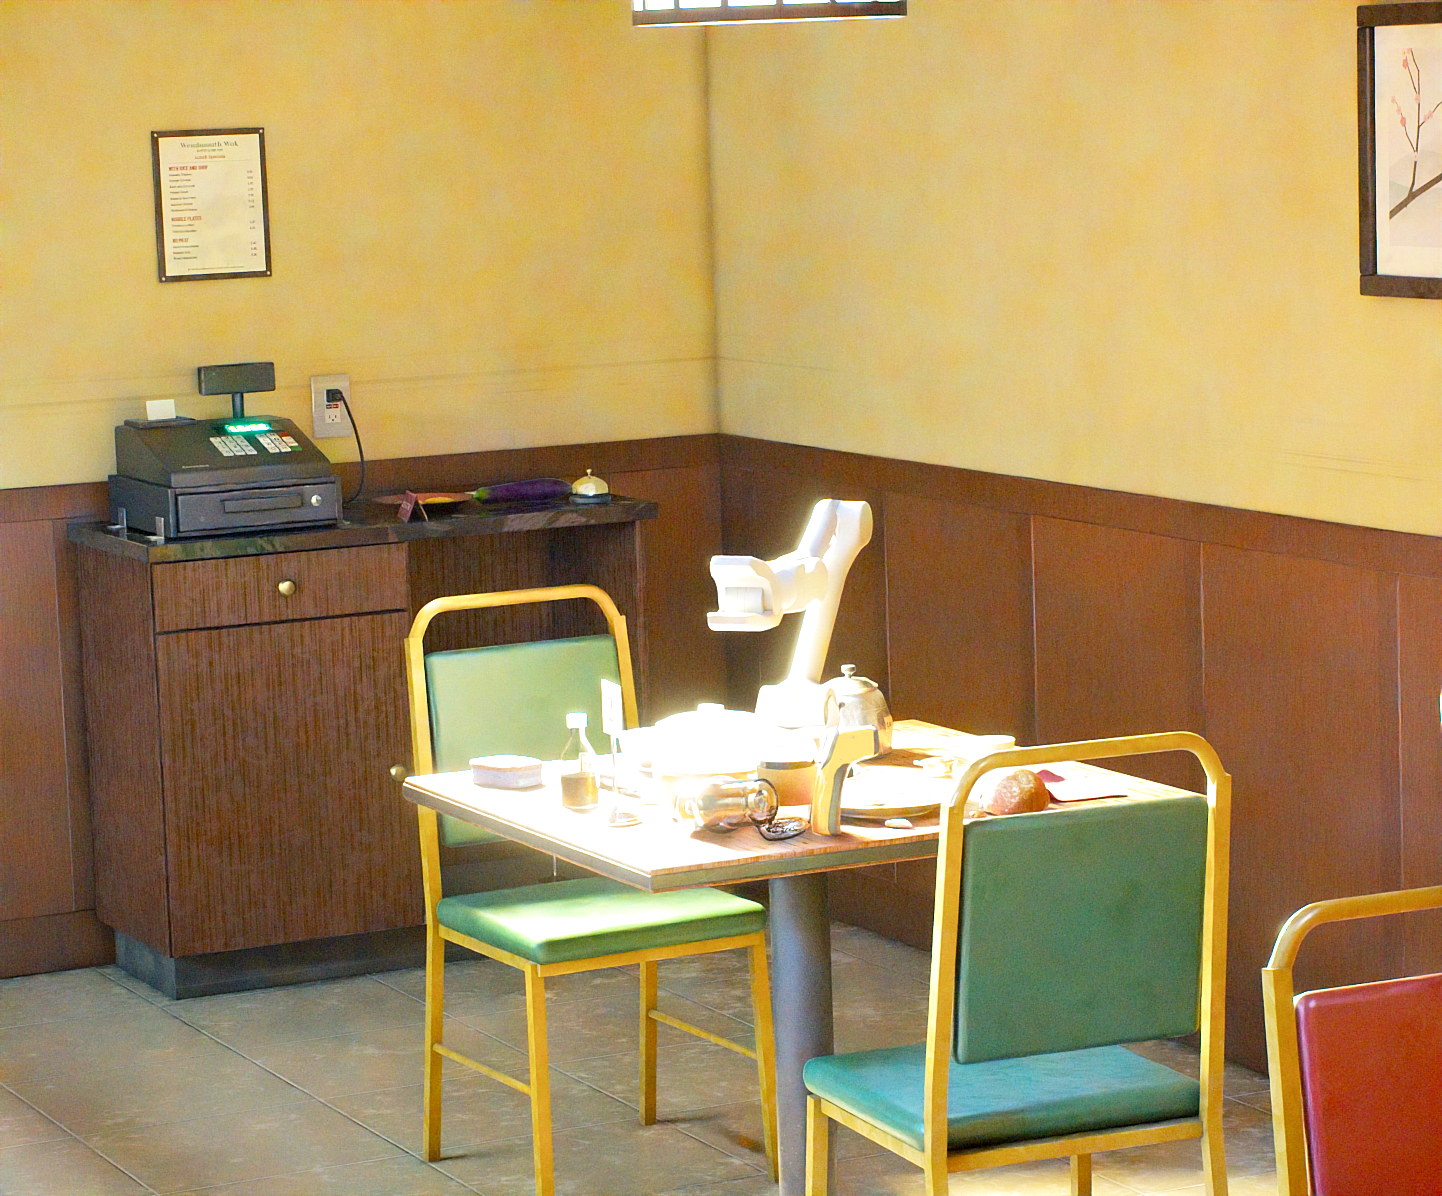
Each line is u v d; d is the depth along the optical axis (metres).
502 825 6.073
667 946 6.712
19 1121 7.427
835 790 5.797
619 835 5.875
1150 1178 6.779
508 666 7.007
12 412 8.508
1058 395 7.881
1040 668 8.022
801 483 8.867
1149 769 7.694
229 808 8.264
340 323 8.801
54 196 8.501
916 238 8.327
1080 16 7.690
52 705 8.601
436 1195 6.830
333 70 8.738
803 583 6.120
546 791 6.254
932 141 8.233
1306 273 7.102
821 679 8.864
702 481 9.208
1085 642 7.860
